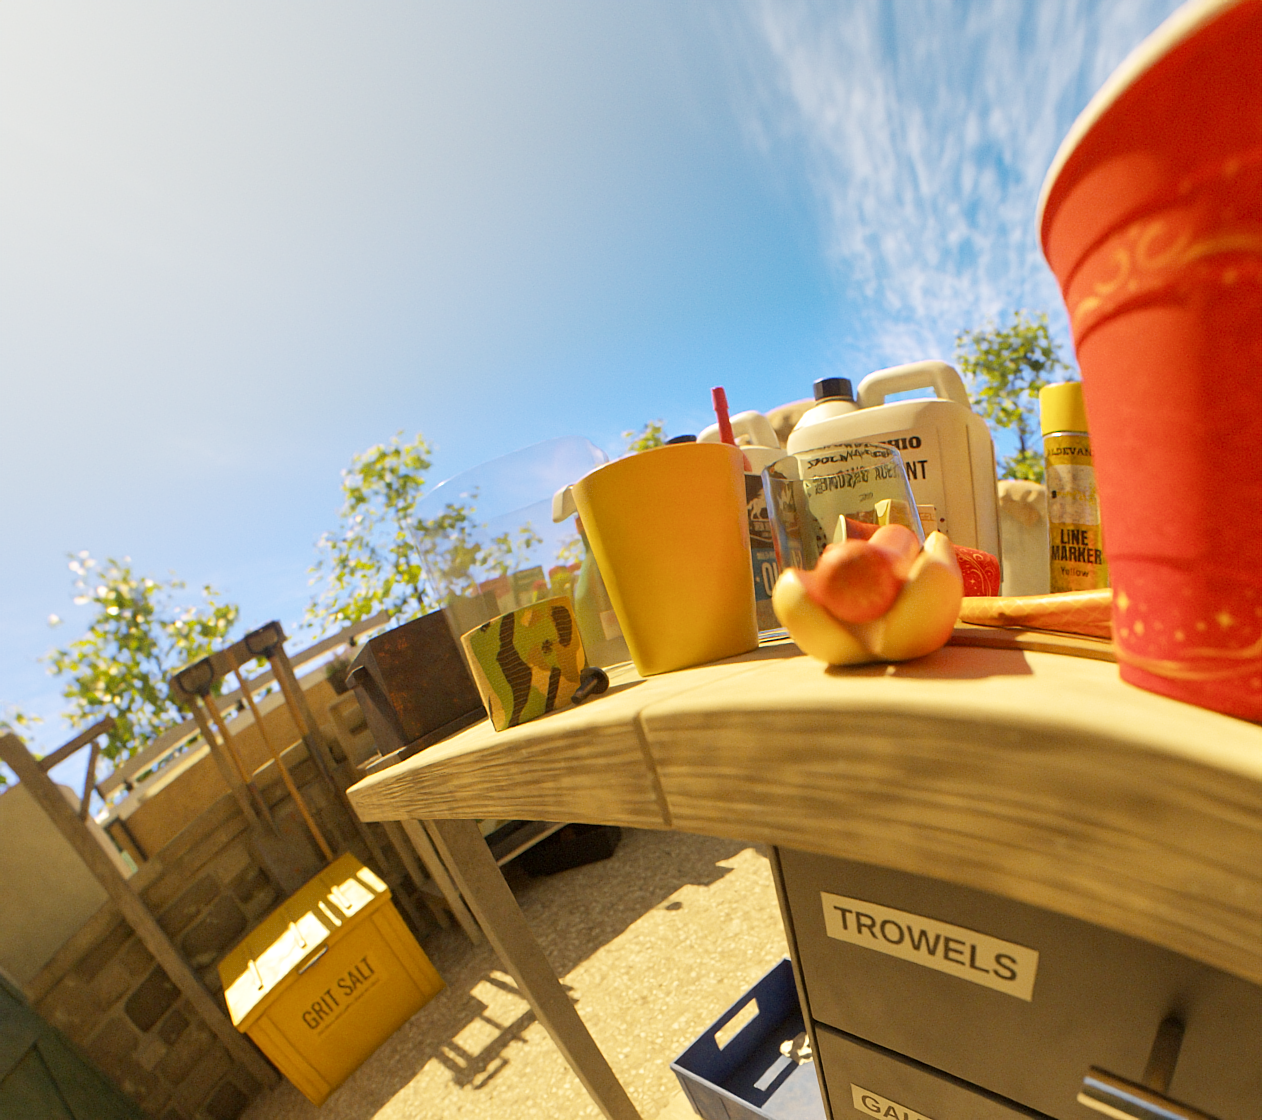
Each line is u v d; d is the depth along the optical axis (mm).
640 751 129
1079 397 170
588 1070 685
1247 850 67
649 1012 1384
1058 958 167
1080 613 125
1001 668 102
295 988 1187
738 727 107
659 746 124
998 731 79
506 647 146
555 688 169
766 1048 938
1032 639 128
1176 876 79
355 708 1262
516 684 160
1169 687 79
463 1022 1513
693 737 116
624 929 1684
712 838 2057
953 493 276
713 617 165
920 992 219
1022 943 172
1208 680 71
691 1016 1348
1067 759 76
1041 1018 190
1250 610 54
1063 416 190
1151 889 83
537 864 2052
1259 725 73
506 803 191
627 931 1672
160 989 1004
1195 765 63
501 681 157
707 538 136
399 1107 1311
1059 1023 186
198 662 593
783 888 222
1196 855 74
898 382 209
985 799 91
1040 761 79
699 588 152
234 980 1098
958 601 93
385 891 1328
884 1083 283
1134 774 71
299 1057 1265
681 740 119
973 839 99
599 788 151
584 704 162
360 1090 1399
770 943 1504
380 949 1410
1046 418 201
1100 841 83
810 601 89
